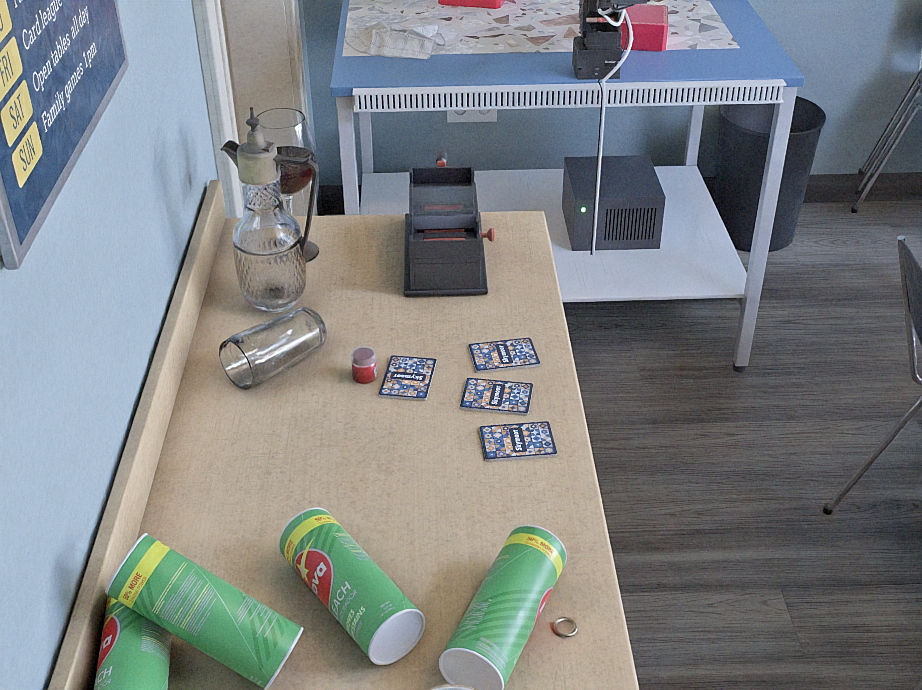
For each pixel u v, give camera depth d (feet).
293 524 3.852
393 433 4.560
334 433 4.563
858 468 8.744
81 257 3.767
